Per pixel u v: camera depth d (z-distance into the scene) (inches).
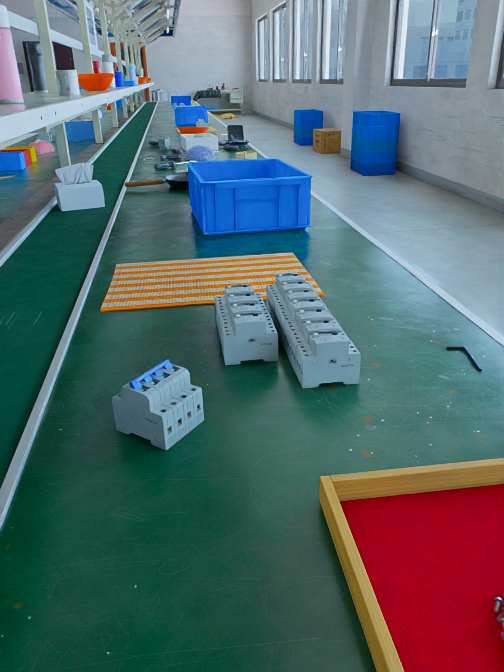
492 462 21.57
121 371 31.55
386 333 35.46
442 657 15.45
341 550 18.36
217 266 48.45
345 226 60.84
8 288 44.69
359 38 297.64
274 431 25.90
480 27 196.47
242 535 20.06
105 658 15.89
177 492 22.21
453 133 221.13
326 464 23.62
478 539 19.33
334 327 30.14
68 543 19.88
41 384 30.38
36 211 68.95
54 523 20.79
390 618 16.59
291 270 47.04
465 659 15.38
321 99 407.33
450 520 20.18
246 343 31.54
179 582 18.24
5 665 15.76
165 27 380.40
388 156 264.98
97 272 47.96
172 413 24.52
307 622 16.81
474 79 202.96
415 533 19.64
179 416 25.02
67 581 18.37
